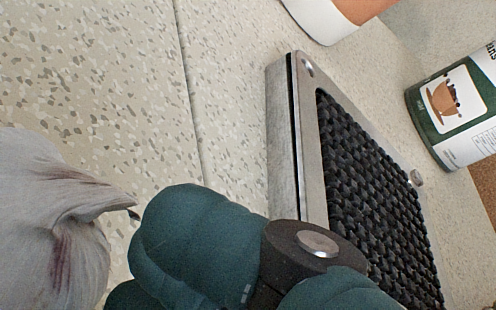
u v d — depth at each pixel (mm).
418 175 376
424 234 338
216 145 236
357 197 274
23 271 93
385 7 396
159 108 216
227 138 246
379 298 54
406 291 269
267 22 351
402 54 660
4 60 164
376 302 53
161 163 201
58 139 167
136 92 209
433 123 525
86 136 177
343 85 416
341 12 387
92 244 107
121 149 187
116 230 169
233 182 233
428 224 355
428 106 530
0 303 91
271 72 306
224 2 312
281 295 58
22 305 94
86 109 183
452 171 559
